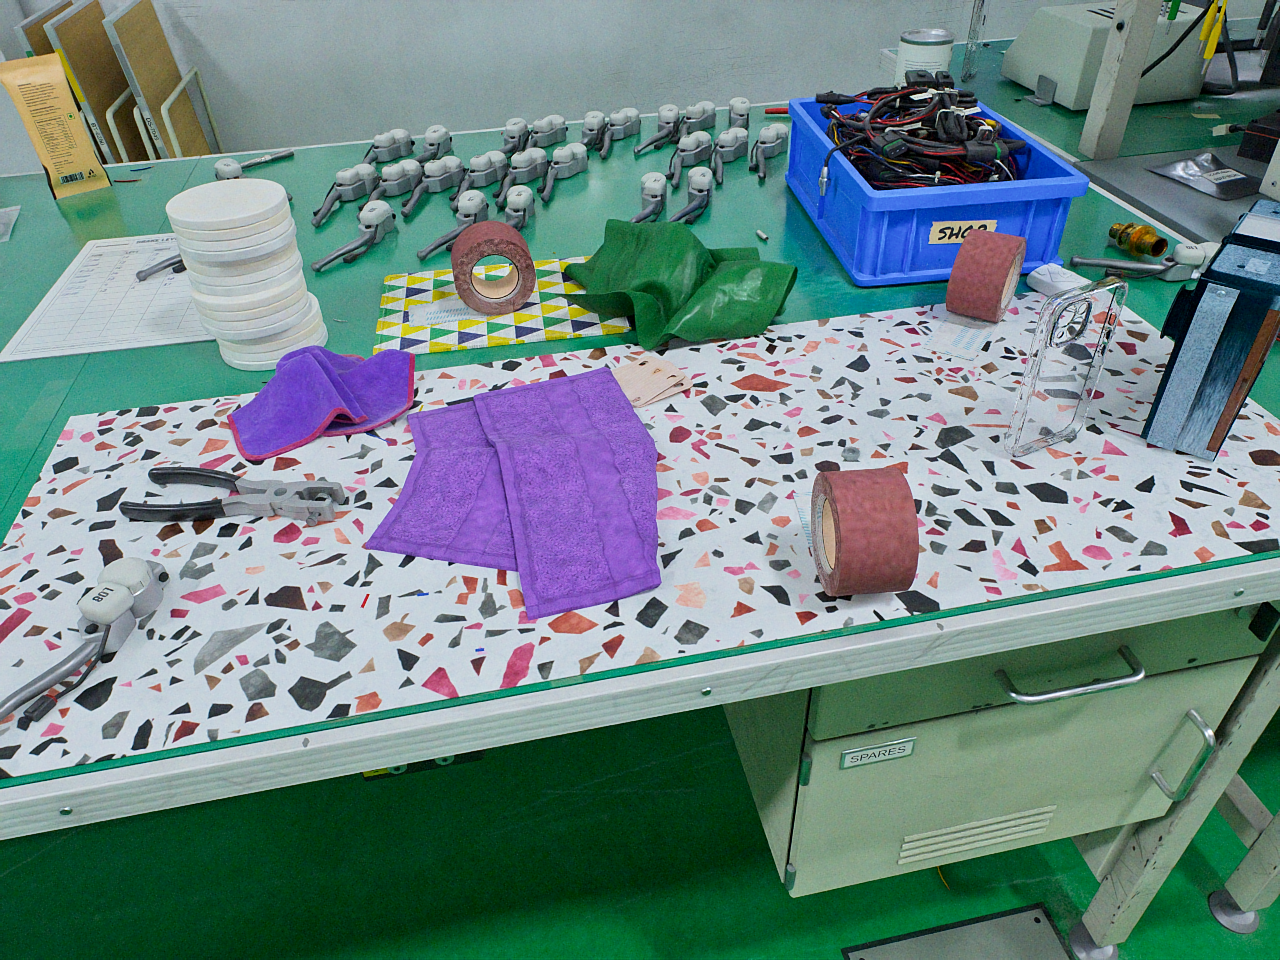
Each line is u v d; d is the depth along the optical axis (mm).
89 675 570
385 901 1267
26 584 637
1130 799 908
